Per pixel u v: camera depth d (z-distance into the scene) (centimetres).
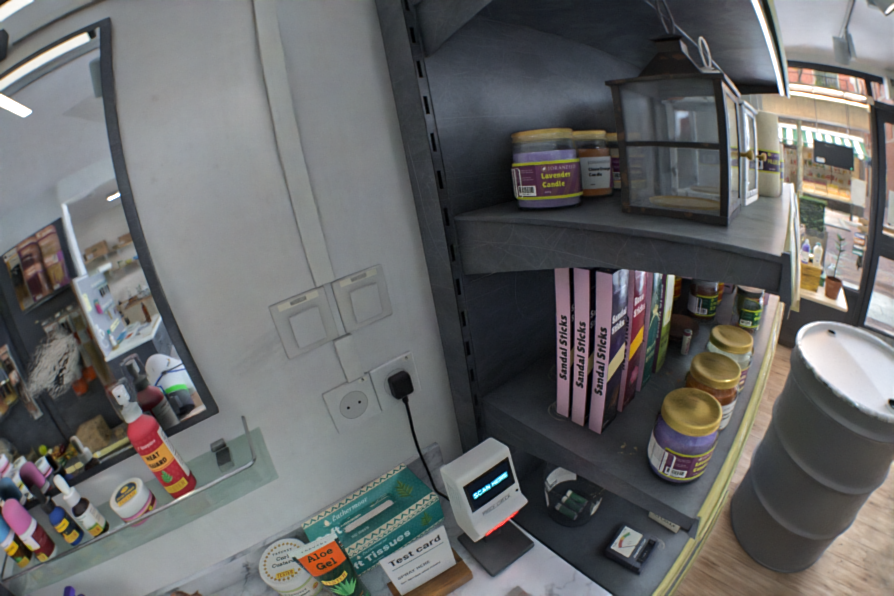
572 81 51.3
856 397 55.0
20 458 23.3
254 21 30.2
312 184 43.5
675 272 24.9
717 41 35.8
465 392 58.7
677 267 24.5
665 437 34.5
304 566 39.2
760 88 56.1
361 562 50.2
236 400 45.3
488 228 41.3
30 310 23.0
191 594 42.1
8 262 19.5
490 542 52.8
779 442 85.8
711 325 63.6
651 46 46.7
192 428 42.0
